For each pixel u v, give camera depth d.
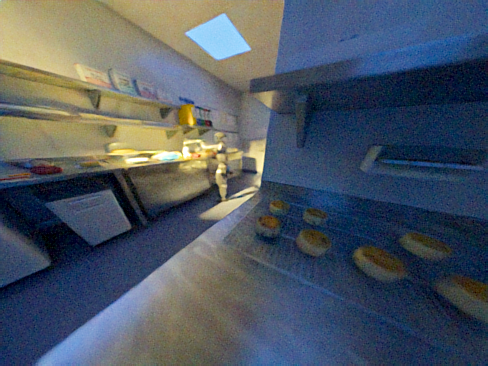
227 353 0.150
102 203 0.992
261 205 0.499
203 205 1.885
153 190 1.340
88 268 0.937
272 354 0.151
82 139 1.222
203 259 0.266
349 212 0.470
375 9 0.306
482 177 0.342
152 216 1.463
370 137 0.410
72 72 1.071
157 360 0.144
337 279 0.236
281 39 0.405
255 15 1.151
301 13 0.362
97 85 1.028
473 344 0.164
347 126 0.424
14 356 0.558
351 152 0.450
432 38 0.289
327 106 0.374
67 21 0.987
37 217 1.139
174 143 2.006
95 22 1.092
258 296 0.206
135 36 1.313
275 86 0.266
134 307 0.188
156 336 0.161
